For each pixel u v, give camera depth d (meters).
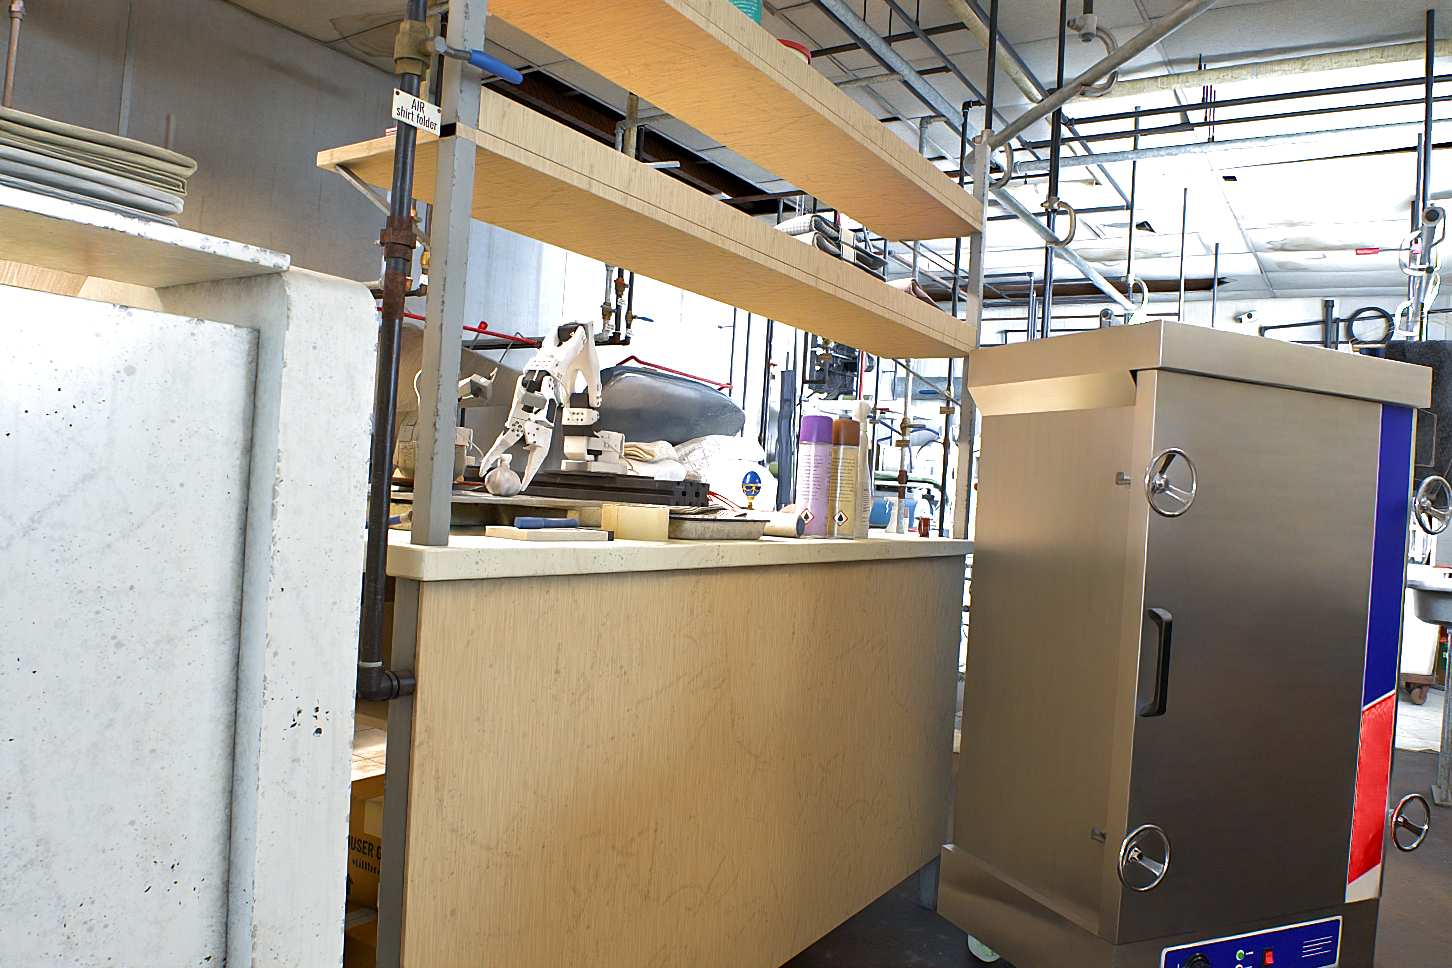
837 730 1.945
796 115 1.780
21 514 0.766
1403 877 2.827
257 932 0.908
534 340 4.558
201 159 3.936
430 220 3.524
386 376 1.053
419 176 1.252
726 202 5.400
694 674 1.532
